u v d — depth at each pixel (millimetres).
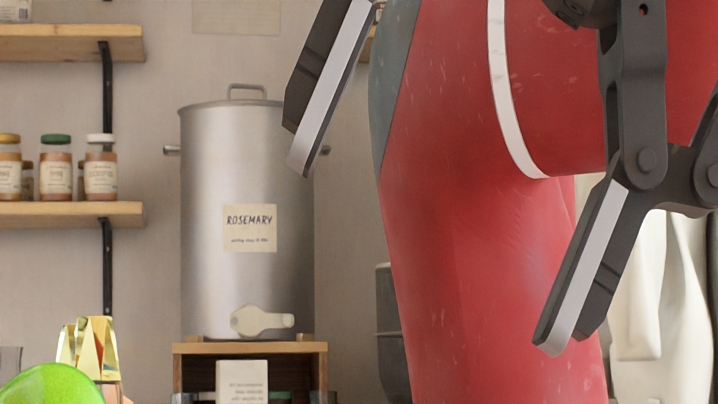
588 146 1190
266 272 4118
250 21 4523
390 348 4234
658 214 2971
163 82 4496
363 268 4513
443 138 1230
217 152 4137
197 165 4162
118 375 1543
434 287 1277
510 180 1239
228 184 4125
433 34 1216
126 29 4175
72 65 4478
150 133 4485
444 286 1273
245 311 4045
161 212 4476
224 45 4515
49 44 4250
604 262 503
